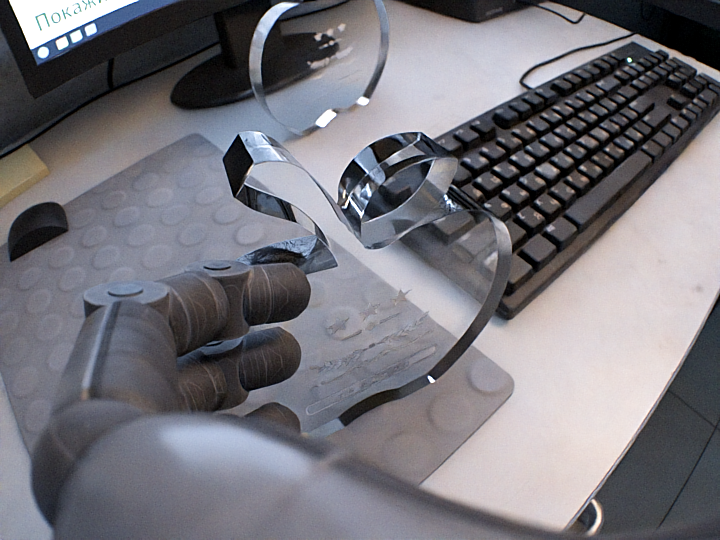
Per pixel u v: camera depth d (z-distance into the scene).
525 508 0.201
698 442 0.910
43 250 0.326
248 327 0.116
